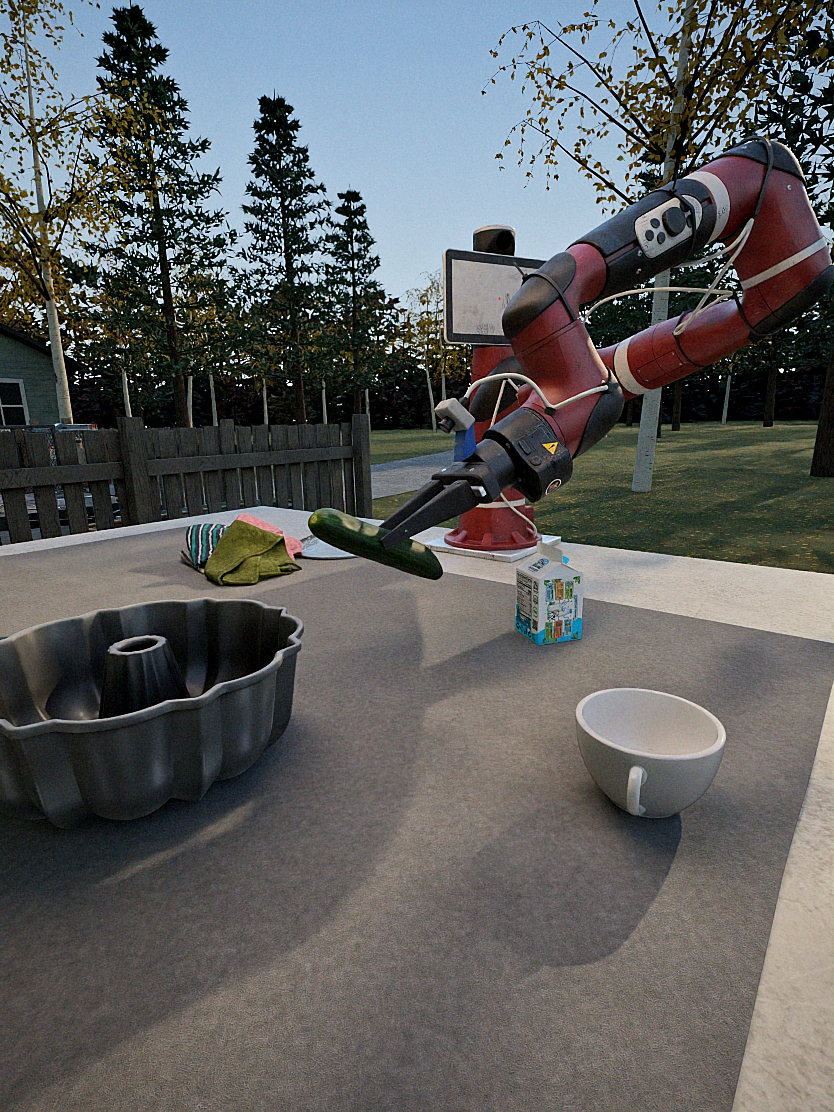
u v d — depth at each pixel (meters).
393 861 0.358
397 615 0.808
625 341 1.055
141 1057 0.252
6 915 0.328
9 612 0.869
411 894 0.333
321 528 0.566
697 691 0.566
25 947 0.307
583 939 0.302
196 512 3.410
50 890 0.344
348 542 0.588
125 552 1.264
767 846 0.362
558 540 1.244
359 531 0.592
